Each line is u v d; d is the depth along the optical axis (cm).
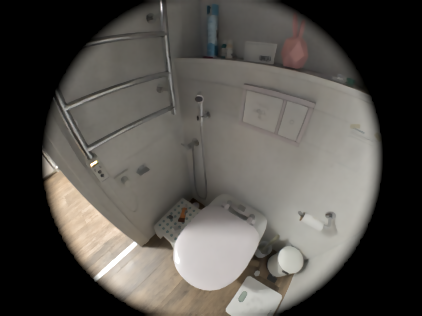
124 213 74.2
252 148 61.9
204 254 61.0
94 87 39.9
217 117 64.7
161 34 41.2
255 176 69.8
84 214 113.8
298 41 33.2
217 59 48.3
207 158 86.7
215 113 64.1
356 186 39.5
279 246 90.6
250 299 71.5
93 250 90.4
